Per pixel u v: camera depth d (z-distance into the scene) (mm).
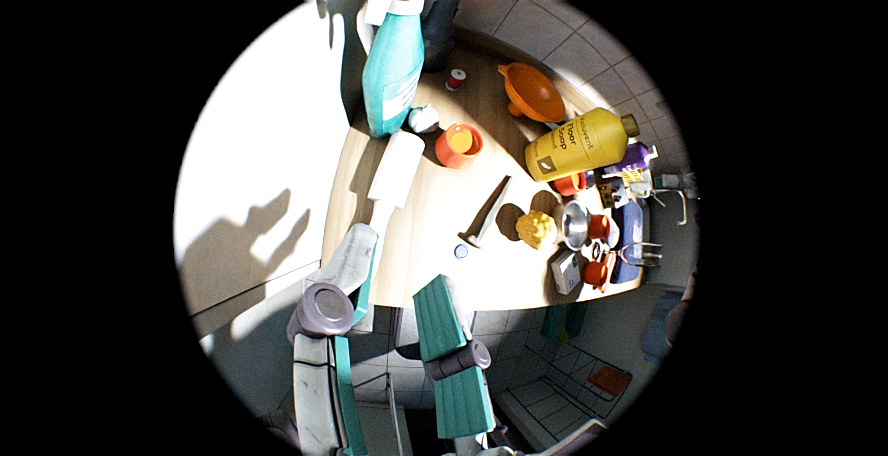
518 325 1394
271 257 119
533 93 310
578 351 1285
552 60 292
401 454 407
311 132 149
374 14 64
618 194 366
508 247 335
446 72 311
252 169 78
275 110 80
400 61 131
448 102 310
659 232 561
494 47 307
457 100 315
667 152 323
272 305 598
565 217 365
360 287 54
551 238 273
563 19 152
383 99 174
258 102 60
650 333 580
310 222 203
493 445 260
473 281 317
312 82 110
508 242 335
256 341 417
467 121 319
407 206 292
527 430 801
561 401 1053
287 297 761
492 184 328
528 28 220
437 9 151
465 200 315
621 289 485
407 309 918
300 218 173
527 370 1449
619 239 415
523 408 1086
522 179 345
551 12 148
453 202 310
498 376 1360
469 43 310
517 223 324
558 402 1051
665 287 486
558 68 311
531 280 349
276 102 77
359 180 274
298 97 101
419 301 103
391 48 113
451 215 309
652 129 295
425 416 1185
